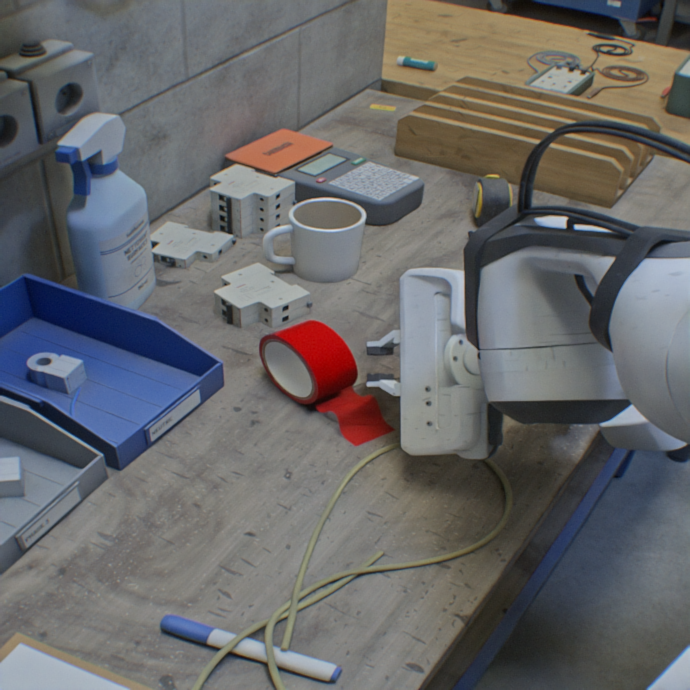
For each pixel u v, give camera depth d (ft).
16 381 3.509
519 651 5.544
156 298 3.928
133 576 2.888
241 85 4.436
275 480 3.207
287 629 2.717
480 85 5.061
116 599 2.820
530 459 3.314
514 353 2.393
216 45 4.129
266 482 3.199
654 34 13.007
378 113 5.247
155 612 2.791
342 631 2.766
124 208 3.500
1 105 2.999
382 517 3.101
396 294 3.996
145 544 2.983
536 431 3.418
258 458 3.280
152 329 3.494
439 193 4.615
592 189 4.537
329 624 2.783
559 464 3.299
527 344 2.373
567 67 5.631
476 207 4.364
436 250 4.247
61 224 3.829
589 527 6.283
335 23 4.871
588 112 4.779
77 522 3.038
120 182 3.476
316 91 5.037
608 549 6.145
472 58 5.893
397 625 2.787
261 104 4.655
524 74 5.736
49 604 2.793
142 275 3.796
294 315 3.831
